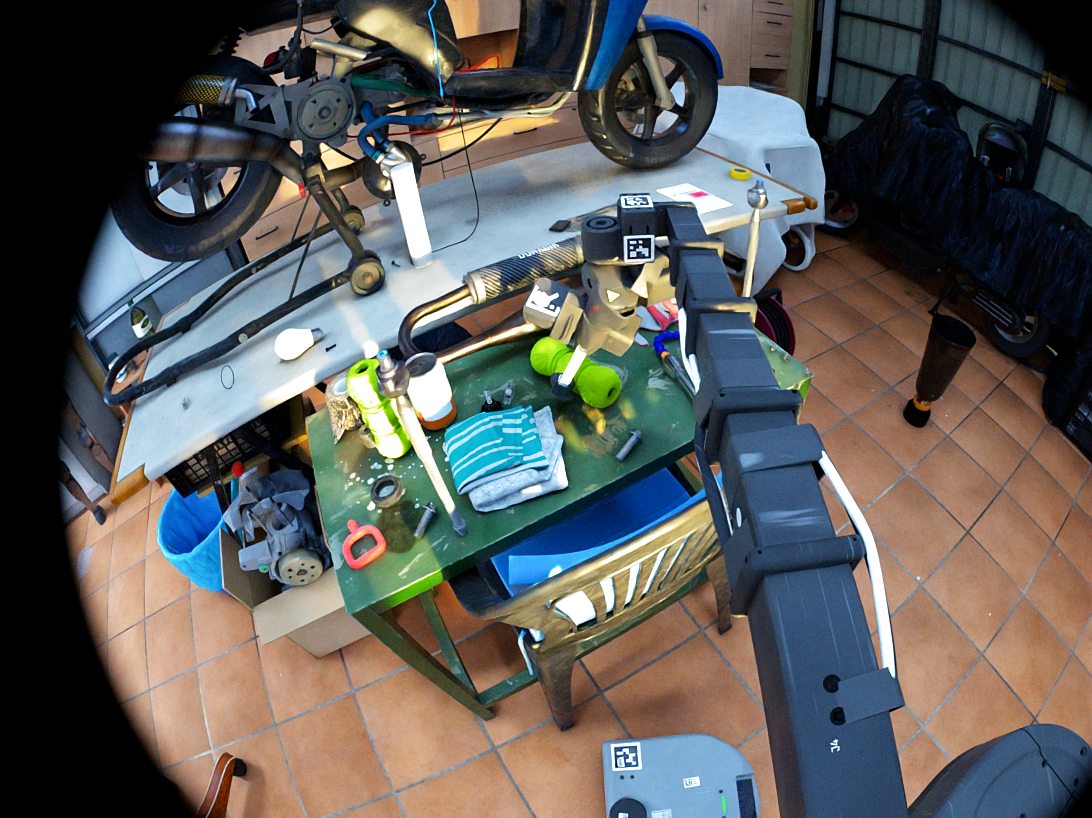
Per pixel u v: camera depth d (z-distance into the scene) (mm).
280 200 1557
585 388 755
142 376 847
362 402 630
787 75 2571
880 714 172
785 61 2378
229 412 733
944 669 1114
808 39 2395
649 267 500
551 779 1001
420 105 1011
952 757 943
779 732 190
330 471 717
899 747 992
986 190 1581
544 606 564
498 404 793
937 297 2321
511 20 1572
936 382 1522
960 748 954
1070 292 1425
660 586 812
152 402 773
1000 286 1694
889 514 1463
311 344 831
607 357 872
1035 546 1332
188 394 778
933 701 1059
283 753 958
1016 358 1997
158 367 863
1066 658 1049
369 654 1189
